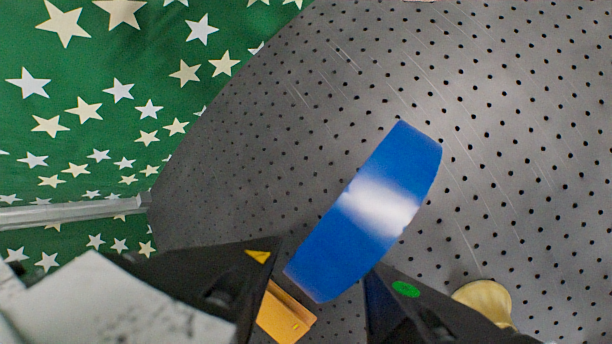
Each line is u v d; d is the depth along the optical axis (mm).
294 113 261
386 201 56
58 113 165
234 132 312
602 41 76
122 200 425
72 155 228
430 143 69
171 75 245
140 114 267
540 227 122
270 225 276
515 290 126
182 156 390
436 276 172
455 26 161
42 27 92
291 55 265
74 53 132
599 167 89
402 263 192
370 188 58
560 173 111
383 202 56
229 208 315
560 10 96
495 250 143
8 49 81
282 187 267
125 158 324
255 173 289
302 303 249
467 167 163
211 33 223
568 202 106
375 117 211
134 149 322
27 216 213
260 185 285
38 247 223
